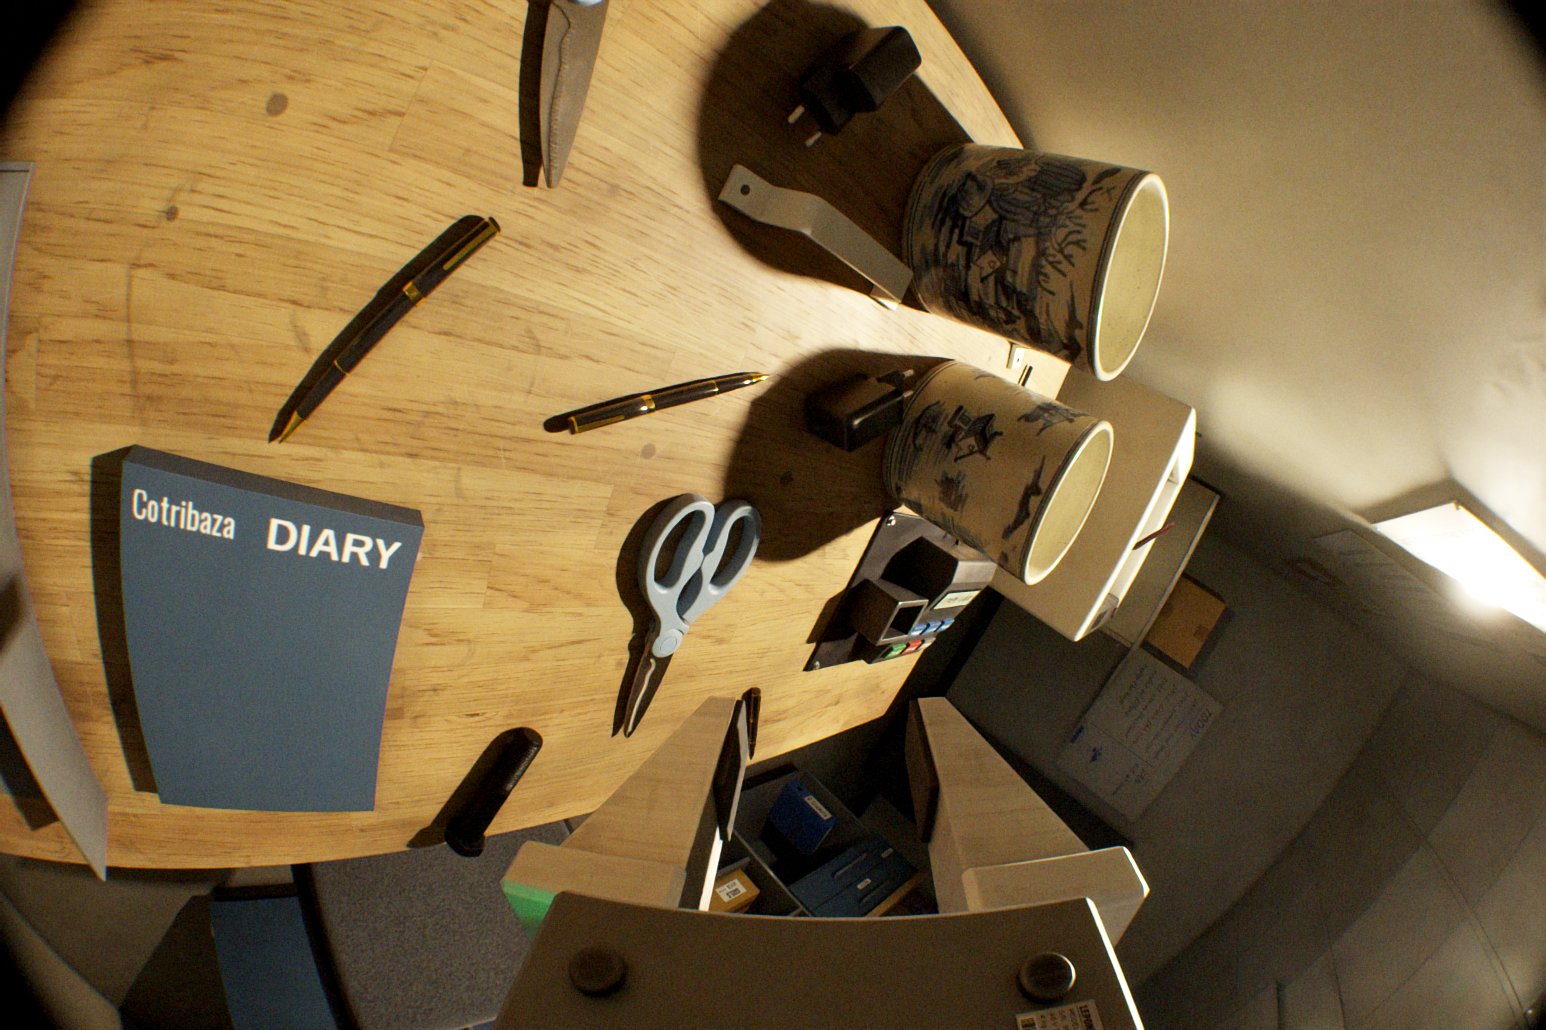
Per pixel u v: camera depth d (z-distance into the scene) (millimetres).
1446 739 1025
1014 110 347
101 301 70
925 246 329
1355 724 1828
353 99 113
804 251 299
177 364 110
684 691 436
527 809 373
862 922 50
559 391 246
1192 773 2484
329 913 340
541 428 249
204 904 661
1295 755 2063
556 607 308
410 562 212
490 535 256
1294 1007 917
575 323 234
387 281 164
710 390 297
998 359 517
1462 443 260
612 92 181
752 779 2412
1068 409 382
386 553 202
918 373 436
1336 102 127
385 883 419
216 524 136
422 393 199
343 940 327
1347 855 1332
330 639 194
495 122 158
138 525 106
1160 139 276
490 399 223
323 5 79
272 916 741
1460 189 91
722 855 2041
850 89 218
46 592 74
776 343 323
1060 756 3051
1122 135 300
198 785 150
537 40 146
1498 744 655
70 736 82
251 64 73
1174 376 775
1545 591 217
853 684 668
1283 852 1971
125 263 73
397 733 261
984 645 3494
